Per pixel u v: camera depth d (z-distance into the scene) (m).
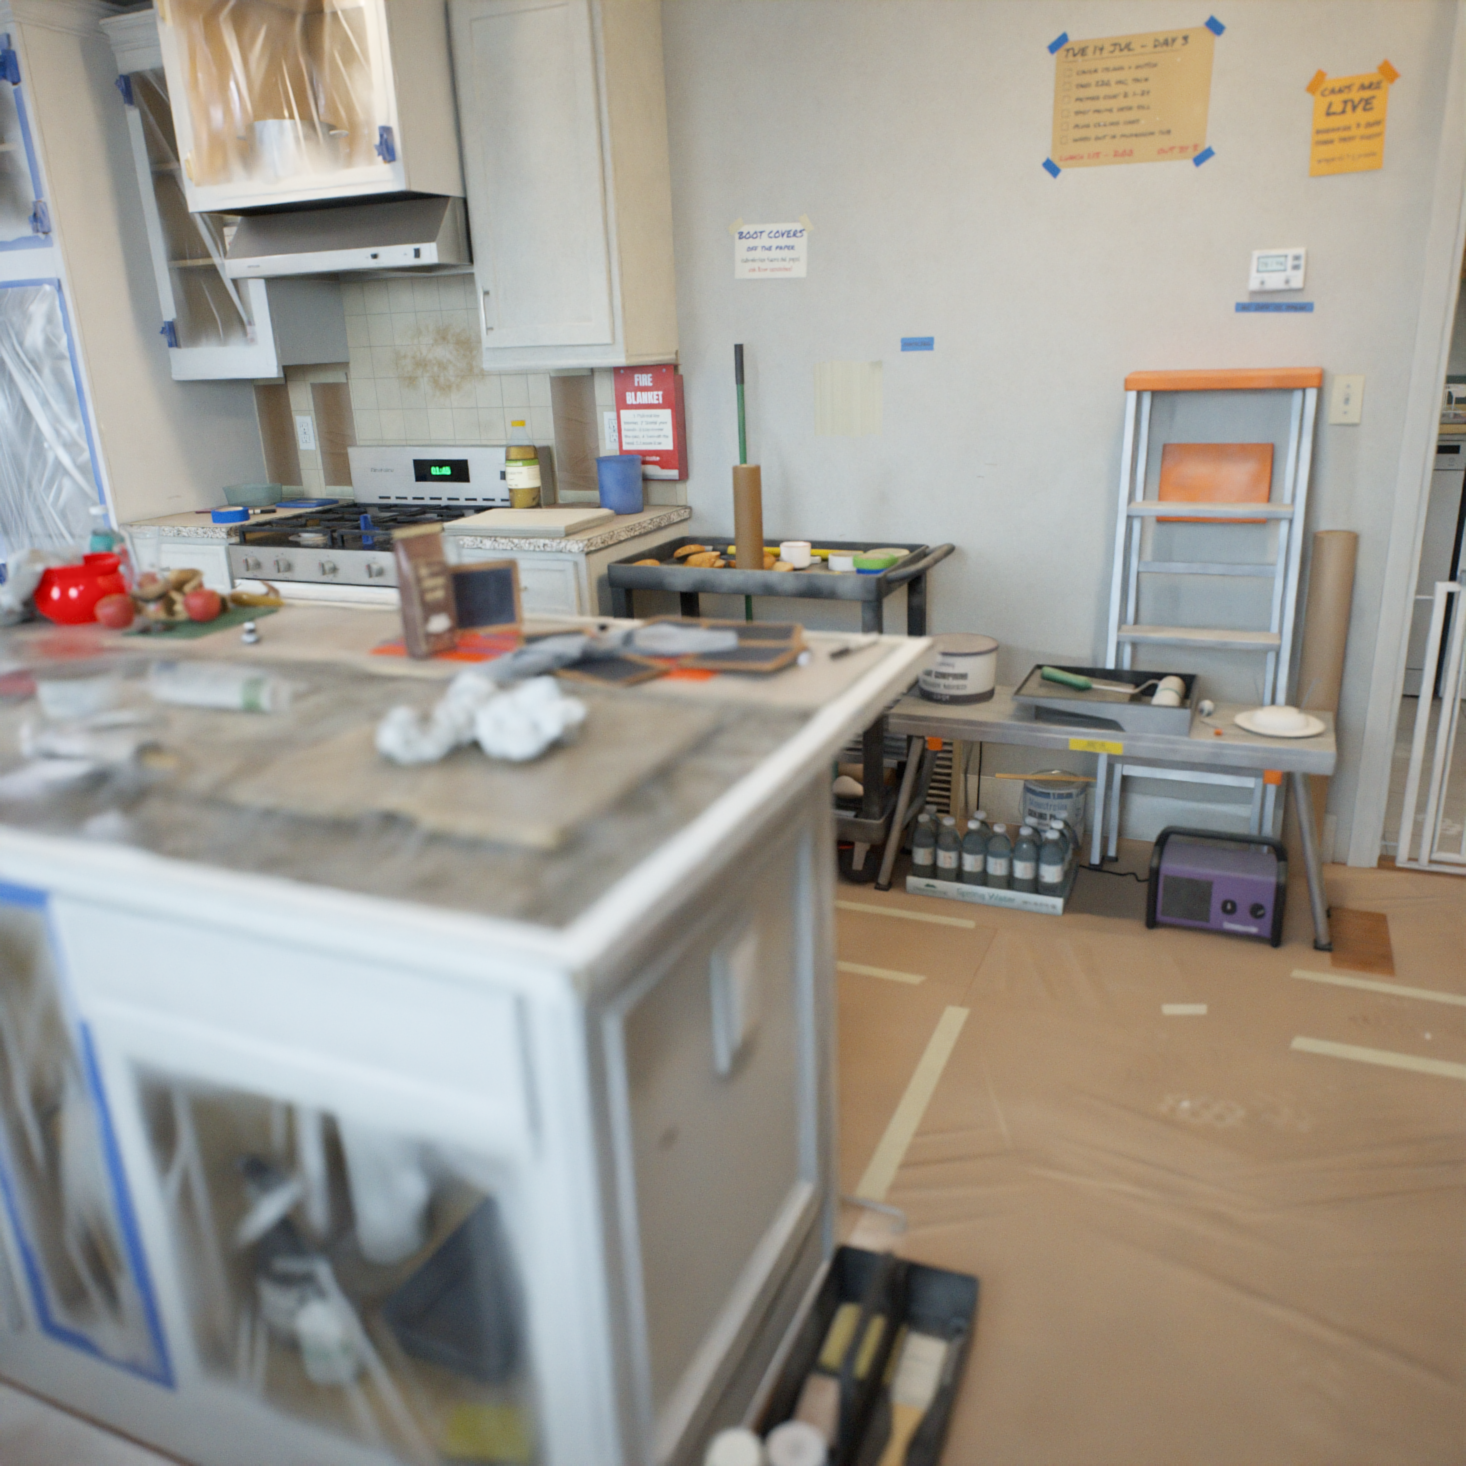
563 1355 1.207
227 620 2.303
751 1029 1.462
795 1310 1.758
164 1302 1.485
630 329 3.231
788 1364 1.604
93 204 3.569
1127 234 2.937
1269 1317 1.750
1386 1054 2.353
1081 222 2.970
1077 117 2.903
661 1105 1.268
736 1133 1.475
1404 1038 2.406
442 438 3.918
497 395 3.785
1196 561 3.102
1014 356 3.130
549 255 3.193
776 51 3.139
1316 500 2.947
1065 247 3.002
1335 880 3.081
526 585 3.201
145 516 3.831
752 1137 1.528
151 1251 1.462
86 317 3.581
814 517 3.489
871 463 3.371
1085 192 2.947
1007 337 3.123
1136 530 3.038
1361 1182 2.013
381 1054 1.151
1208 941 2.807
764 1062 1.543
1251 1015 2.506
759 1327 1.619
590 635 1.875
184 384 3.921
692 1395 1.397
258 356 3.712
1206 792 3.272
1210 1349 1.700
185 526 3.641
